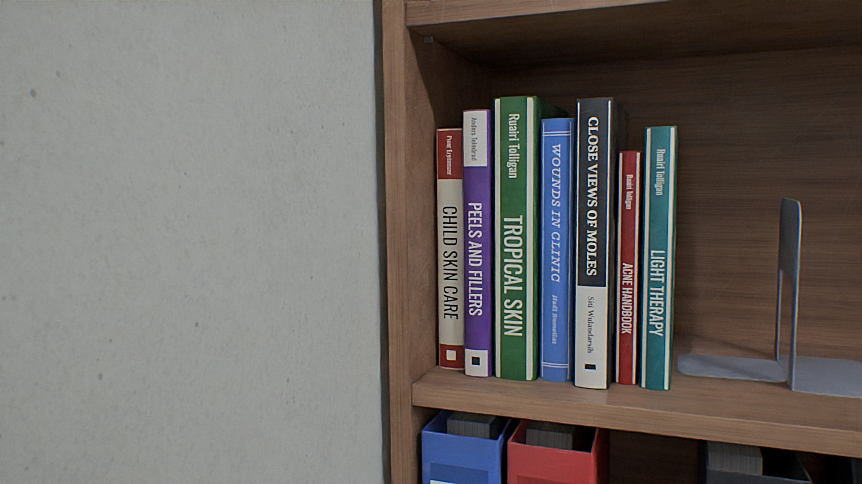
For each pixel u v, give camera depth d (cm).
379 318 62.9
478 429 67.3
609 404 55.6
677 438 80.7
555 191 60.0
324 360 53.3
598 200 57.7
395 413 62.0
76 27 30.9
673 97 77.0
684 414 53.4
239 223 42.7
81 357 31.6
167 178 36.6
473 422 67.4
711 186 76.5
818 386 59.0
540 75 82.0
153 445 36.1
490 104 84.2
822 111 71.9
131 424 34.6
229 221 41.7
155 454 36.3
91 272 32.0
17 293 28.5
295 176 48.7
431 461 62.0
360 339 59.3
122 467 34.1
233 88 41.7
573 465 57.3
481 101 80.5
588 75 80.0
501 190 61.1
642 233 62.9
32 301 29.2
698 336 78.1
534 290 61.3
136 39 34.3
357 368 58.8
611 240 58.2
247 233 43.5
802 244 73.9
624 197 59.1
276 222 46.5
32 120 28.9
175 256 37.3
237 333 42.7
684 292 78.7
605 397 57.3
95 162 32.1
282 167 47.1
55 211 30.1
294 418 49.4
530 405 57.8
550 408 57.2
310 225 50.8
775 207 74.5
